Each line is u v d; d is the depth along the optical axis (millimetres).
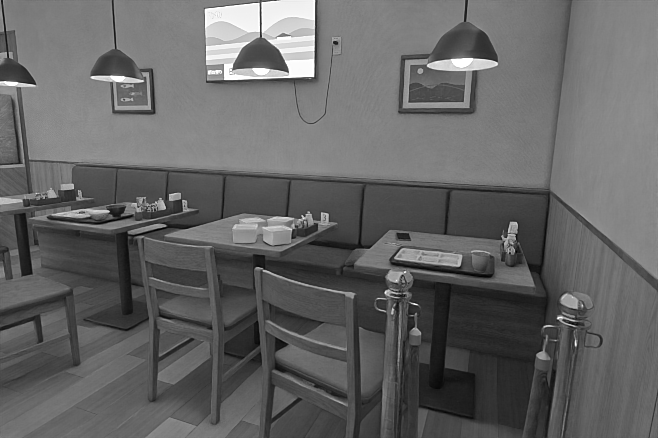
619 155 1234
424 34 2745
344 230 3012
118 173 3795
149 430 1744
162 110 3637
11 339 2479
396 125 2912
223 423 1798
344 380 1376
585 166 1669
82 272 3636
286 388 1457
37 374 2127
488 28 2600
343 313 1207
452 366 2299
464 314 2458
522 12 2518
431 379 2061
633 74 1173
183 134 3597
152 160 3772
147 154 3782
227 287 2198
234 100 3355
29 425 1753
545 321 2283
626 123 1196
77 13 3811
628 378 995
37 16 4003
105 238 3389
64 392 1985
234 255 2940
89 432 1722
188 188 3502
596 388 1240
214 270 1676
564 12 2440
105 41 3744
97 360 2274
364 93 2957
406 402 1646
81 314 2849
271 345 1476
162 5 3457
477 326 2441
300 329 2705
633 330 993
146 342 2486
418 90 2806
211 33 3252
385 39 2842
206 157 3548
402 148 2923
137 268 3381
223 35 3216
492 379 2180
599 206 1403
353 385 1248
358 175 3075
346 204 3000
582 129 1792
